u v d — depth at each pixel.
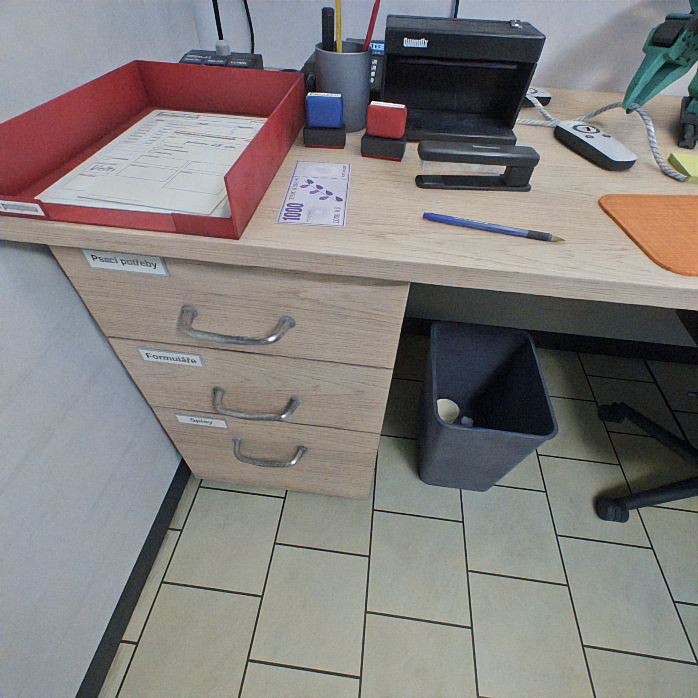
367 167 0.497
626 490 0.996
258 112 0.601
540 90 0.690
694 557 0.895
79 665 0.644
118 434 0.673
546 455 1.053
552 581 0.850
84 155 0.482
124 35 0.584
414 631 0.781
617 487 1.000
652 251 0.380
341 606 0.805
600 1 0.685
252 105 0.595
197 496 0.946
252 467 0.833
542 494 0.980
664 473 1.031
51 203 0.402
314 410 0.632
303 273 0.425
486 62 0.515
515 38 0.477
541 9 0.701
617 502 0.915
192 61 0.655
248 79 0.570
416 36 0.483
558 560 0.879
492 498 0.968
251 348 0.532
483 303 1.211
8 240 0.437
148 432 0.767
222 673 0.728
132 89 0.569
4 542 0.476
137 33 0.612
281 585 0.826
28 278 0.467
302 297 0.451
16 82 0.428
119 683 0.715
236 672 0.730
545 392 0.787
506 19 0.716
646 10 0.687
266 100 0.588
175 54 0.719
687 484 0.900
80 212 0.392
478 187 0.460
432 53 0.494
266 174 0.436
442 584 0.838
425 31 0.479
